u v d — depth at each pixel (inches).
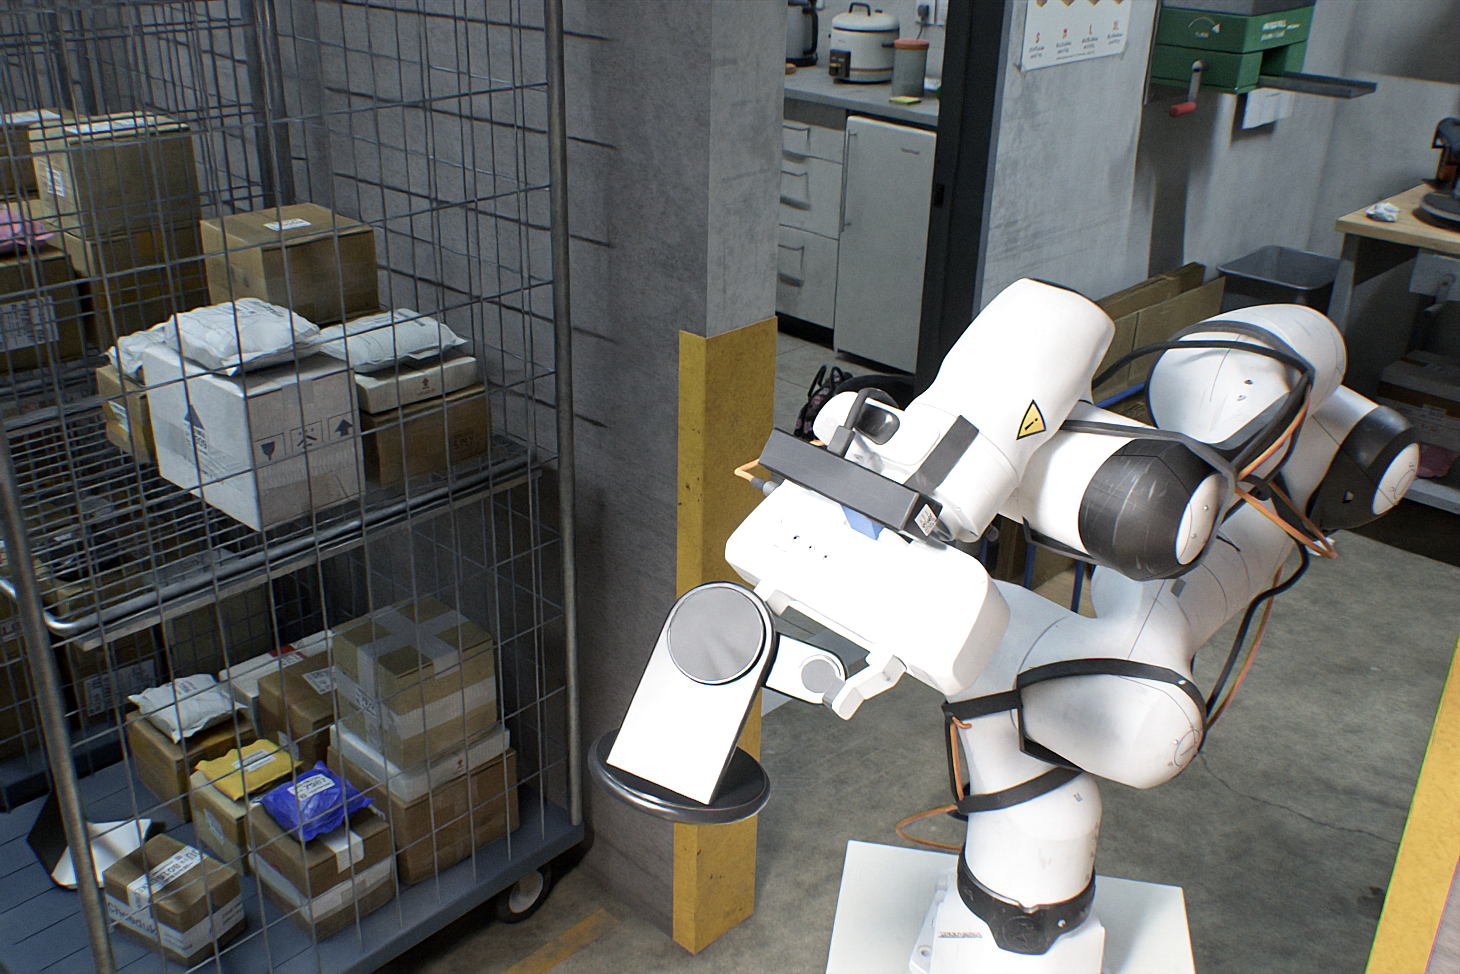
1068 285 135.63
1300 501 49.39
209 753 94.33
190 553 116.98
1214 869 105.02
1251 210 159.74
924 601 34.28
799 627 134.53
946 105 120.63
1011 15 115.19
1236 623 137.26
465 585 102.41
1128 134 134.75
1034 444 36.67
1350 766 116.95
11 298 91.42
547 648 97.34
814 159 194.81
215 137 108.35
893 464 35.79
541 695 99.65
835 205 194.62
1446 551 152.02
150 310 98.40
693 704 35.49
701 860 92.65
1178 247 149.71
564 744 99.44
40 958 83.99
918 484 35.28
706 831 92.02
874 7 207.55
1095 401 134.08
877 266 190.55
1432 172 162.27
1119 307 136.90
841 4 211.45
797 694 35.35
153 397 77.05
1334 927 99.91
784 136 197.33
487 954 95.44
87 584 102.00
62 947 84.80
